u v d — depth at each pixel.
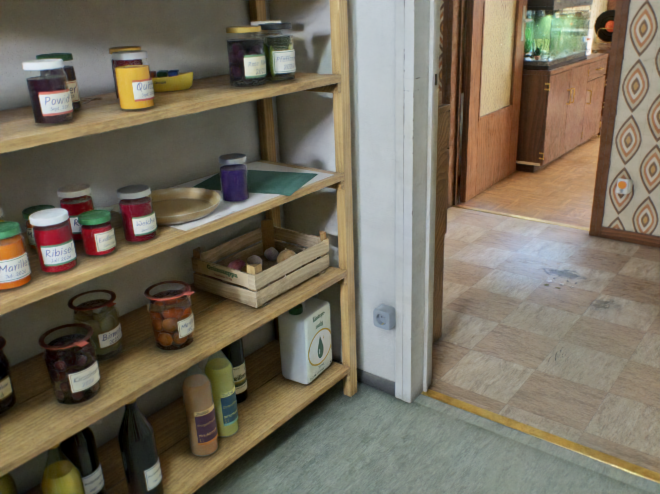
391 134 1.876
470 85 3.834
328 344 2.110
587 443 1.936
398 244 1.974
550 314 2.696
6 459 1.239
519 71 4.430
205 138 1.900
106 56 1.595
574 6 4.568
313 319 2.001
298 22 1.951
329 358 2.132
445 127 2.236
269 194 1.724
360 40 1.839
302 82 1.678
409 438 1.986
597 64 5.174
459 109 3.880
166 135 1.787
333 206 2.099
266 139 2.054
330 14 1.759
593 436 1.965
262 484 1.823
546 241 3.456
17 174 1.478
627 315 2.665
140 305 1.833
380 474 1.844
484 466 1.859
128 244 1.414
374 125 1.902
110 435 1.841
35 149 1.500
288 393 2.022
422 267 2.028
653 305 2.738
